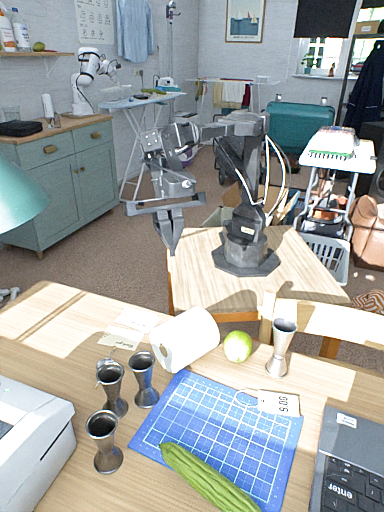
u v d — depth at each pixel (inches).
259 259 41.57
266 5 171.06
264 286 39.22
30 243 92.57
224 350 27.81
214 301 36.69
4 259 96.04
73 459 21.32
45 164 87.75
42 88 102.03
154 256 98.83
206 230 51.04
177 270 41.66
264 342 34.36
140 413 24.12
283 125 110.59
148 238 108.10
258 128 32.11
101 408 24.39
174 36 165.37
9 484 16.58
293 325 25.68
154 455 21.55
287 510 19.18
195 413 24.08
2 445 16.49
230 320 36.74
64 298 34.81
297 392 25.83
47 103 100.35
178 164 25.22
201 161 182.94
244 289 38.64
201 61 194.79
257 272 41.00
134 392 25.56
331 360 34.29
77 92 101.72
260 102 192.98
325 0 161.09
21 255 98.00
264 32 176.67
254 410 24.37
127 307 33.75
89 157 102.89
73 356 28.39
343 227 108.67
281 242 48.28
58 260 96.08
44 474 19.02
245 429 23.14
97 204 111.06
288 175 165.12
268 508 19.15
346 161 83.01
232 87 174.81
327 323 32.91
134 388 25.85
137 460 21.36
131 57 130.51
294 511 19.16
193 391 25.60
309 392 25.84
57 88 107.23
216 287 38.84
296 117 106.73
